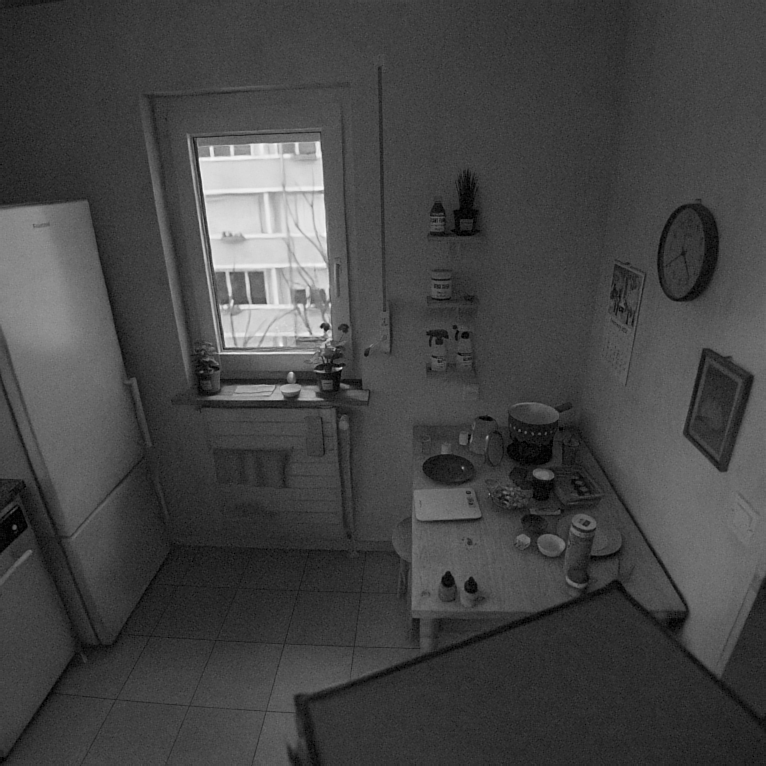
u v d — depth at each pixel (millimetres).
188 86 1769
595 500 1663
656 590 1332
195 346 2312
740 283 1091
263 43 1704
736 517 1088
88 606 1900
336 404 2128
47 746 1633
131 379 2094
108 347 2004
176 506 2543
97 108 1809
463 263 1983
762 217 1010
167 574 2428
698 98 1231
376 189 1887
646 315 1564
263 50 1713
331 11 1656
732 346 1123
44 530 1752
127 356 2217
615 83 1700
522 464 1938
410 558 1896
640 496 1600
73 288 1780
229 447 2294
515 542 1512
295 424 2228
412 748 695
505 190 1866
